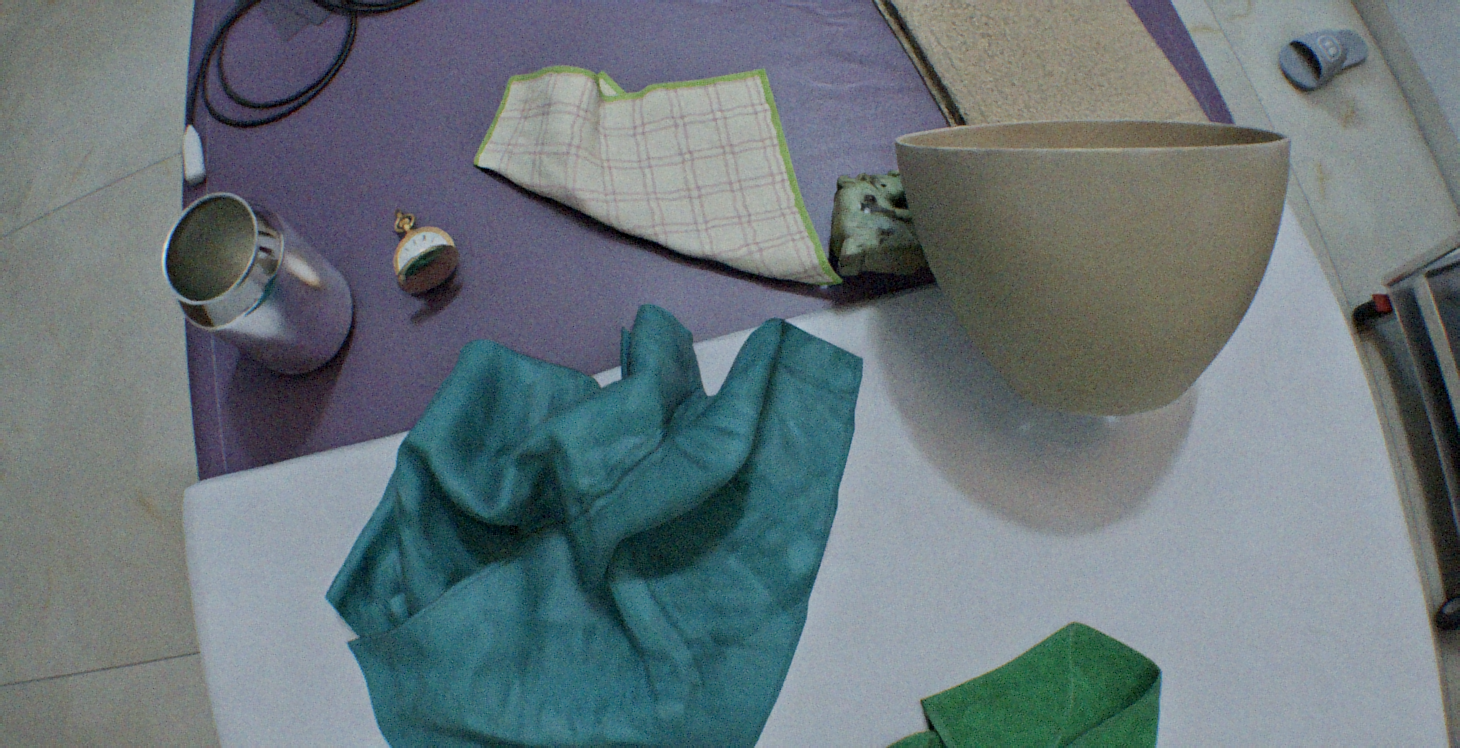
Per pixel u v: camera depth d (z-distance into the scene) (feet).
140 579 3.461
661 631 1.274
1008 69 1.601
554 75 1.513
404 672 1.309
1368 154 4.225
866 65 1.644
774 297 1.524
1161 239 0.963
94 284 3.809
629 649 1.322
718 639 1.335
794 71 1.636
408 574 1.260
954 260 1.149
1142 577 1.415
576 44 1.640
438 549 1.311
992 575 1.411
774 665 1.361
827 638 1.381
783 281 1.531
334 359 1.475
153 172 3.971
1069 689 1.306
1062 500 1.444
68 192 3.939
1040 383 1.190
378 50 1.633
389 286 1.511
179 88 4.101
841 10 1.676
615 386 1.209
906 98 1.629
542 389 1.455
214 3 1.670
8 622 3.346
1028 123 1.467
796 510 1.415
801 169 1.584
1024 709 1.305
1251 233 0.983
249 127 1.587
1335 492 1.449
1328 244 4.060
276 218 1.197
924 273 1.543
